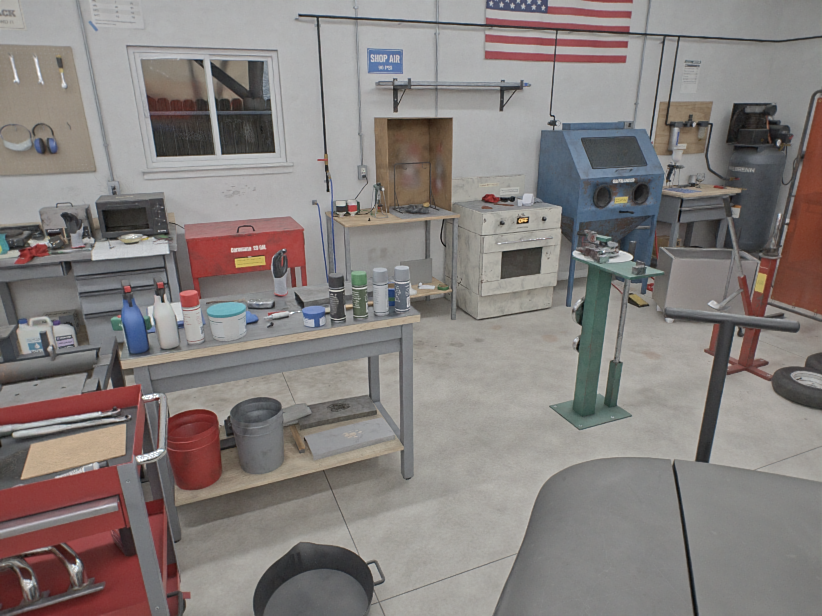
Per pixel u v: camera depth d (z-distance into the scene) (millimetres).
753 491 888
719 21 5365
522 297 4657
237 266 3744
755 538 770
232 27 3784
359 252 4686
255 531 2306
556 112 4989
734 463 2721
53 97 3505
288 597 1987
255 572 2101
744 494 878
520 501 2470
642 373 3649
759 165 5477
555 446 2869
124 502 1319
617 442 2899
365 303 2246
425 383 3538
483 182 4763
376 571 2101
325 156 4228
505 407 3247
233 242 3682
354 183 4474
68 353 2265
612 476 935
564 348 4037
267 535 2283
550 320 4571
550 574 743
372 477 2638
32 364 2056
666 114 5392
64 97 3527
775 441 2897
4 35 3333
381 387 3491
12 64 3341
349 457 2460
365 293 2233
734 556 734
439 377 3615
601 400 3297
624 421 3093
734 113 5570
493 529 2307
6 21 3314
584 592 690
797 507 847
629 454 2798
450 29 4371
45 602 1451
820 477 2614
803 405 3228
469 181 4707
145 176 3862
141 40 3608
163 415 1521
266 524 2344
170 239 3497
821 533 785
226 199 4132
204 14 3697
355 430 2606
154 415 2037
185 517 2388
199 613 1932
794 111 5659
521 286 4559
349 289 2538
